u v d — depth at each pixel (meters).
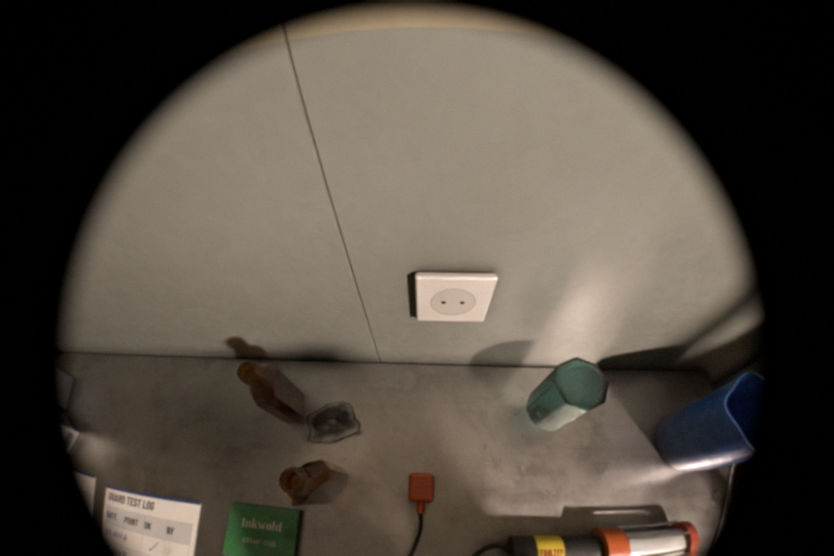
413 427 0.488
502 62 0.151
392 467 0.464
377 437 0.483
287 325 0.438
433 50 0.148
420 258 0.304
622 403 0.490
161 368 0.549
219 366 0.546
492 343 0.459
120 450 0.483
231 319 0.429
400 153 0.207
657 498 0.424
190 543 0.419
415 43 0.145
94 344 0.534
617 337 0.422
